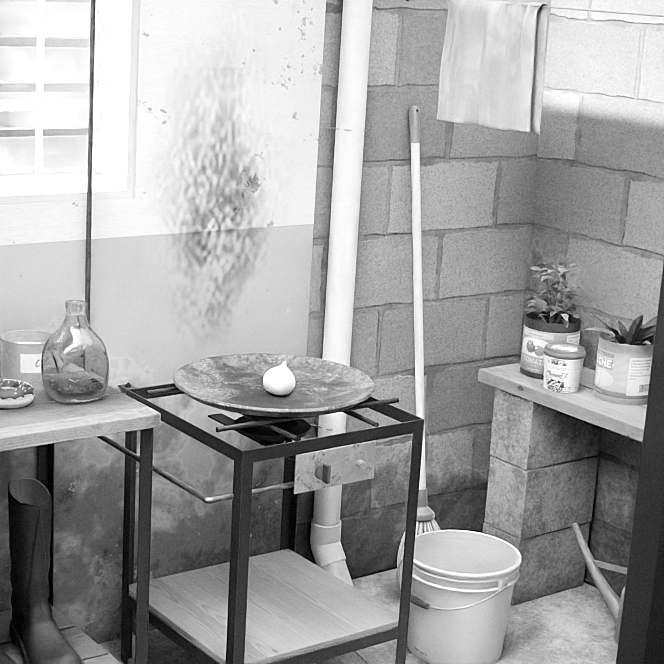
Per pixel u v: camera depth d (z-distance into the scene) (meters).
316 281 3.797
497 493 4.011
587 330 4.090
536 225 4.211
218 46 3.447
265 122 3.578
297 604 3.464
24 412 2.930
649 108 3.825
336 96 3.697
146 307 3.495
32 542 3.175
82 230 3.342
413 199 3.871
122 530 3.604
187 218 3.507
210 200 3.535
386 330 3.984
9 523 3.222
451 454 4.249
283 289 3.732
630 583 2.323
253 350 3.719
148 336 3.518
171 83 3.393
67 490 3.480
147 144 3.393
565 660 3.700
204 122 3.473
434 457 4.210
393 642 3.747
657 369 2.233
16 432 2.804
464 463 4.291
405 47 3.794
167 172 3.443
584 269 4.075
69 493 3.486
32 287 3.299
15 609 3.249
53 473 3.405
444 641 3.600
